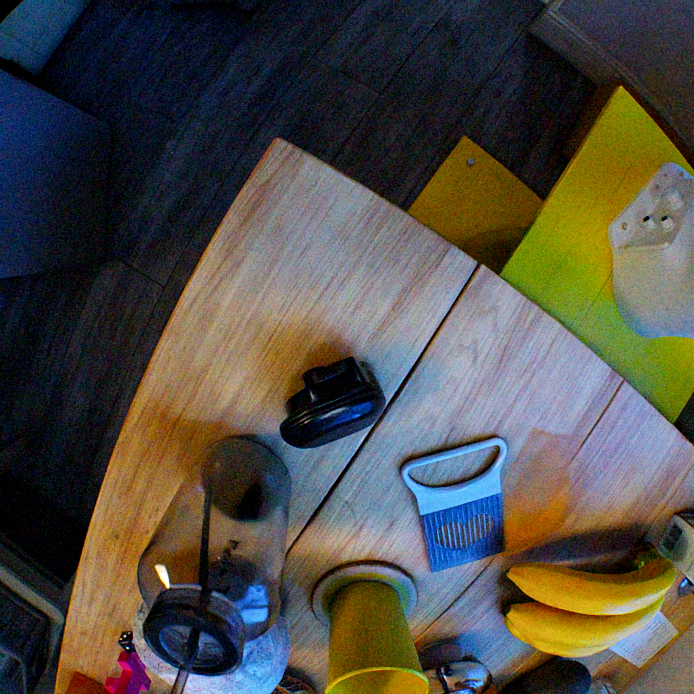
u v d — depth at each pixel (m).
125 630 0.328
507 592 0.347
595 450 0.318
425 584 0.334
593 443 0.316
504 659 0.376
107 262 0.930
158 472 0.290
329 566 0.321
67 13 0.642
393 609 0.290
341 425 0.243
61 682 0.353
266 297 0.268
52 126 0.583
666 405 0.469
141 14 0.630
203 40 0.814
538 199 0.975
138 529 0.300
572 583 0.276
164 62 0.818
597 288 0.423
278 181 0.252
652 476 0.334
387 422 0.295
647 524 0.349
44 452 1.028
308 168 0.251
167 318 0.980
